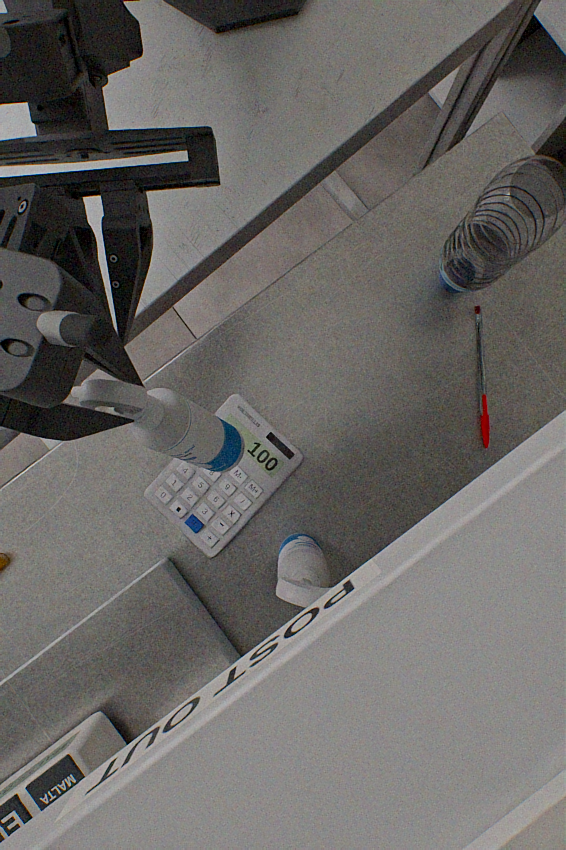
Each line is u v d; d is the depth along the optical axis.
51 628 0.593
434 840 0.082
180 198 0.569
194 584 0.595
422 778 0.082
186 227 0.568
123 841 0.082
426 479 0.598
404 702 0.082
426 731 0.082
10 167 0.570
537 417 0.601
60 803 0.093
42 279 0.188
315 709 0.082
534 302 0.605
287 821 0.082
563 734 0.082
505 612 0.083
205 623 0.553
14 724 0.545
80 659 0.547
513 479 0.084
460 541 0.083
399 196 0.609
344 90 0.572
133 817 0.082
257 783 0.082
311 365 0.603
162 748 0.083
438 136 0.889
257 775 0.082
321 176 0.610
